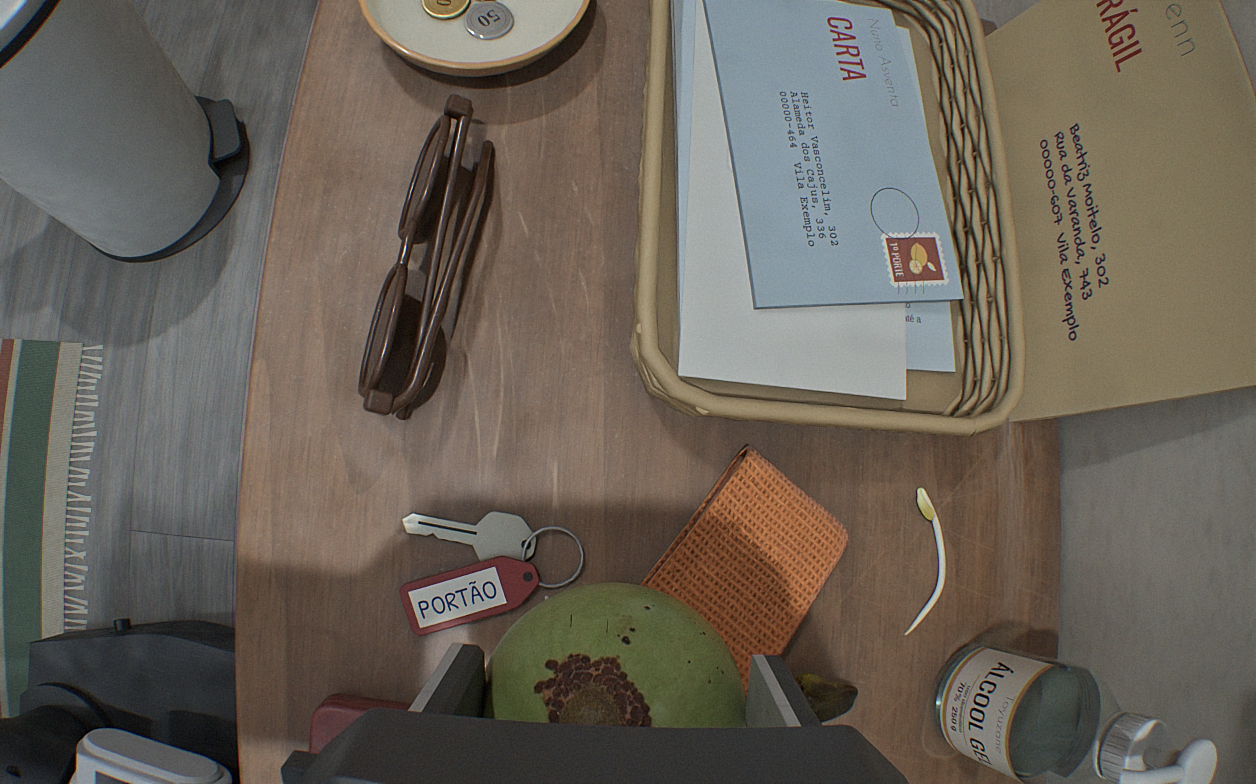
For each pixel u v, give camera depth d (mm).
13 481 918
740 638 282
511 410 296
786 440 315
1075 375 299
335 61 309
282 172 296
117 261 1014
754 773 103
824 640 303
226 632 889
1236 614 219
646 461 303
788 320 314
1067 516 336
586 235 315
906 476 323
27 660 872
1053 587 329
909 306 329
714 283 311
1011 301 301
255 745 253
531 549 286
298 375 283
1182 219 245
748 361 307
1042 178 321
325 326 288
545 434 297
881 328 321
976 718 267
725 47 328
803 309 316
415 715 116
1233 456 232
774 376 308
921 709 305
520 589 280
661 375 264
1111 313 281
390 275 280
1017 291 300
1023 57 329
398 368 291
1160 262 256
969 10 330
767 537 292
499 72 300
